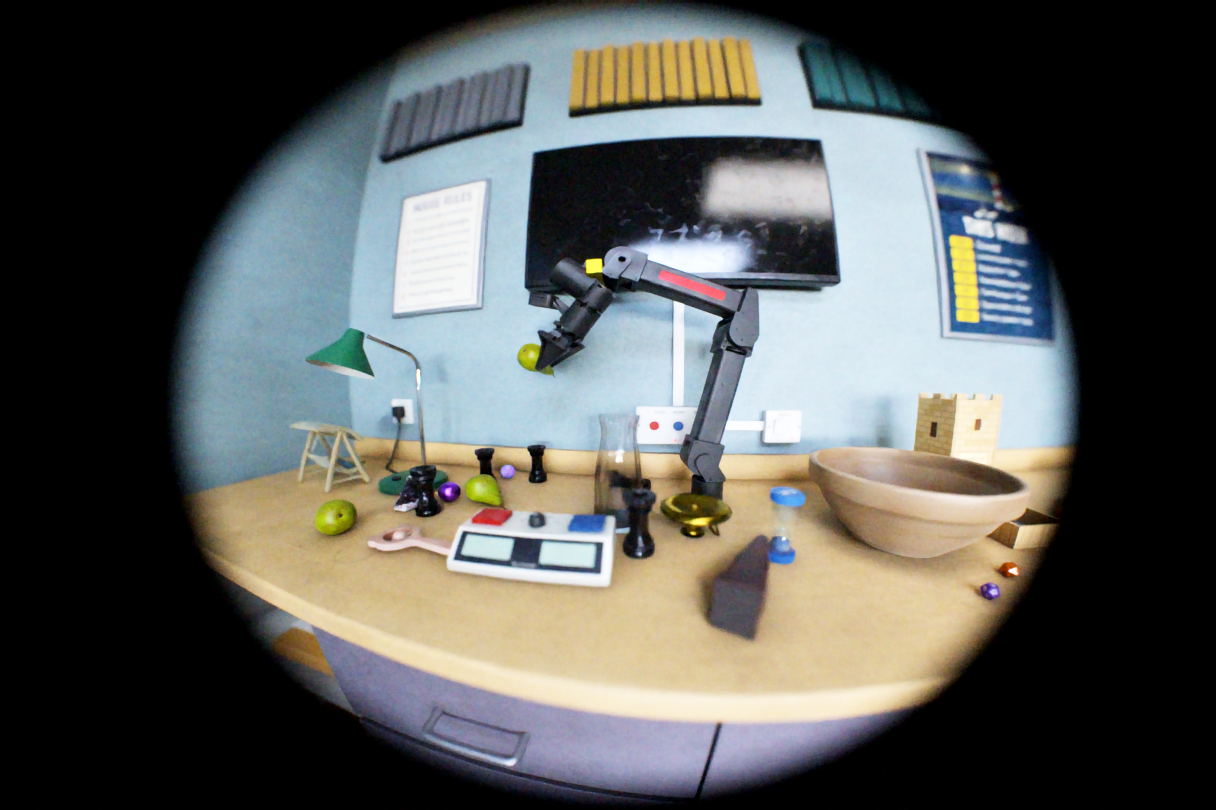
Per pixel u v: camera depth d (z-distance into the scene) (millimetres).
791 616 232
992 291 538
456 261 719
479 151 702
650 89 597
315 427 486
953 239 544
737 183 561
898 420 618
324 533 329
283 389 610
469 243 710
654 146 577
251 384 530
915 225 569
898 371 609
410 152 719
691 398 682
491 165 701
